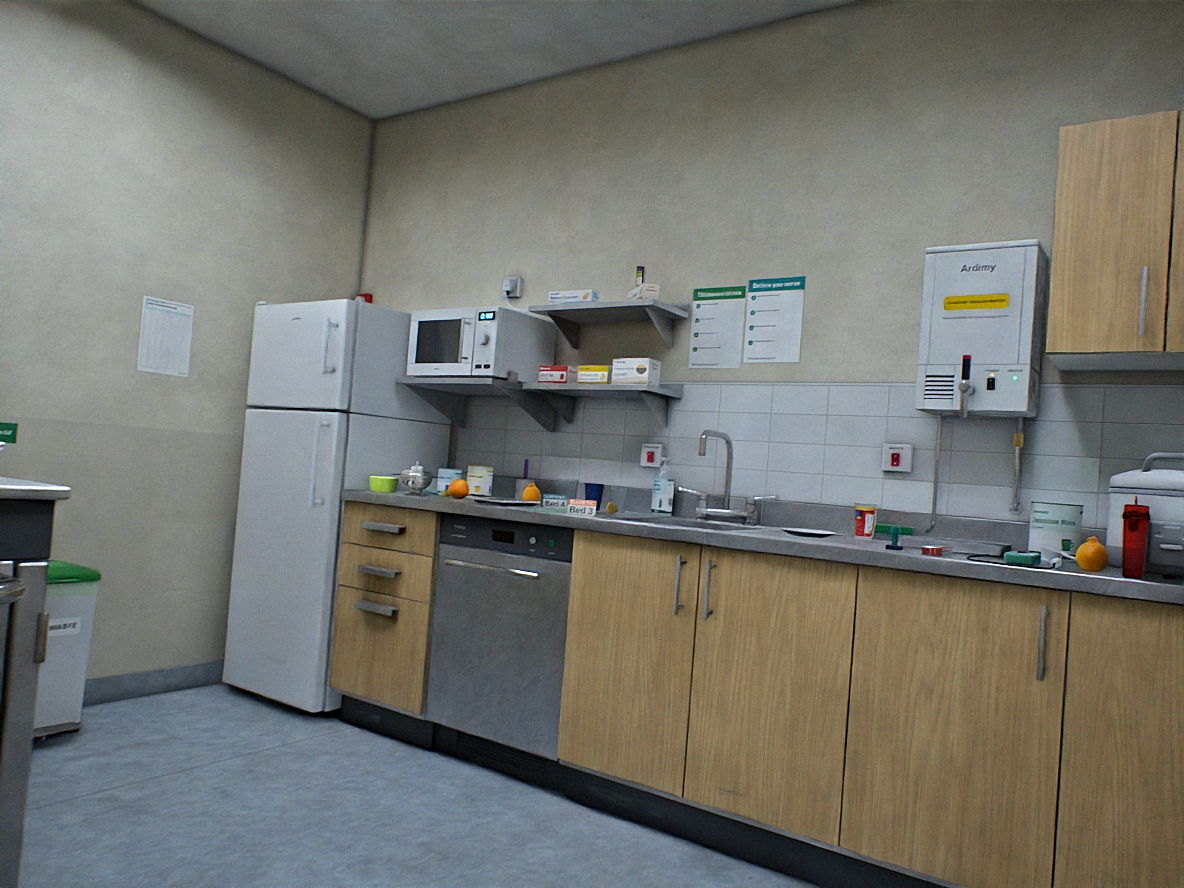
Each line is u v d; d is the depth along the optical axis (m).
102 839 2.217
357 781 2.741
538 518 2.760
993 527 2.561
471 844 2.353
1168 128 2.118
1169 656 1.817
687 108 3.268
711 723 2.398
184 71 3.475
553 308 3.239
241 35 3.496
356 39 3.455
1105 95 2.482
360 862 2.200
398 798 2.630
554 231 3.593
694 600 2.451
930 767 2.069
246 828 2.345
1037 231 2.560
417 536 3.089
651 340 3.292
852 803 2.167
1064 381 2.494
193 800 2.500
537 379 3.449
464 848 2.325
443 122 4.006
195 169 3.533
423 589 3.055
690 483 3.154
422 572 3.063
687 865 2.327
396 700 3.095
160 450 3.472
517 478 3.600
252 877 2.082
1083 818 1.885
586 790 2.698
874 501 2.774
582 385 3.140
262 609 3.486
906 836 2.089
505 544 2.876
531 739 2.766
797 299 2.969
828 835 2.196
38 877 2.005
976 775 2.011
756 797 2.310
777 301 3.010
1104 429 2.426
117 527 3.347
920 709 2.090
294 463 3.430
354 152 4.189
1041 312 2.495
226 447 3.709
